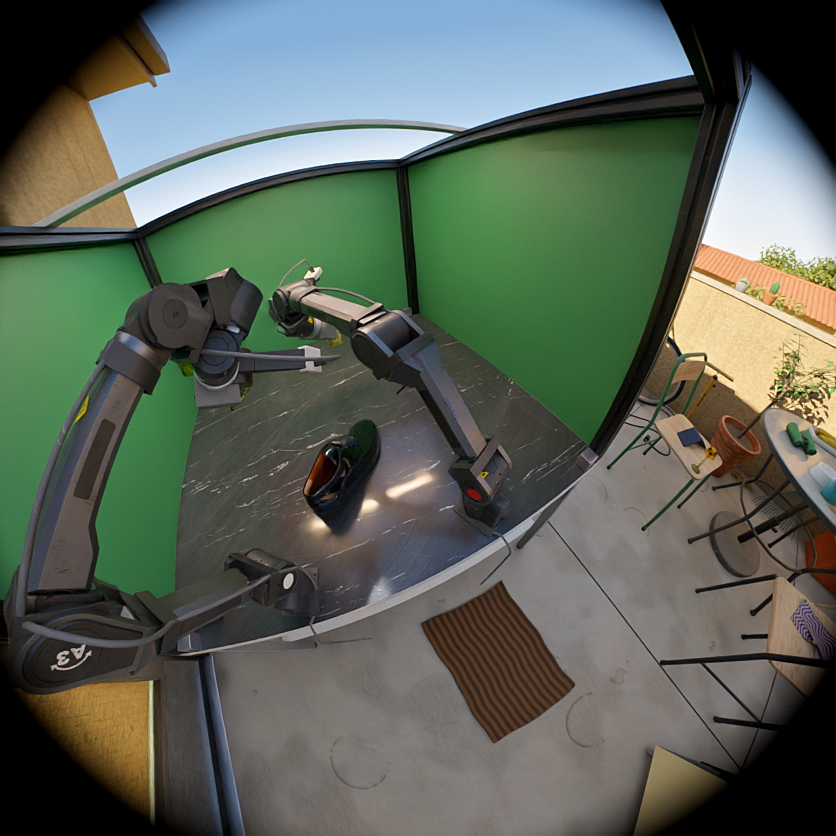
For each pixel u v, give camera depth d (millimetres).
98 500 95
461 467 390
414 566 435
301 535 486
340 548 466
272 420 758
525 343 691
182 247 590
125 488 340
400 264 1081
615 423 456
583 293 450
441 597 943
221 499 548
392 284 1130
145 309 122
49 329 192
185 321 157
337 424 724
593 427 560
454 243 771
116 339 111
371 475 593
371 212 867
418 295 1181
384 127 384
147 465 445
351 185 755
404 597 776
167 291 132
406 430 688
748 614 445
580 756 337
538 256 511
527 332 665
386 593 398
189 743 298
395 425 704
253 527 496
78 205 163
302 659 726
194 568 403
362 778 365
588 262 402
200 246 629
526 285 592
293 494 562
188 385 799
